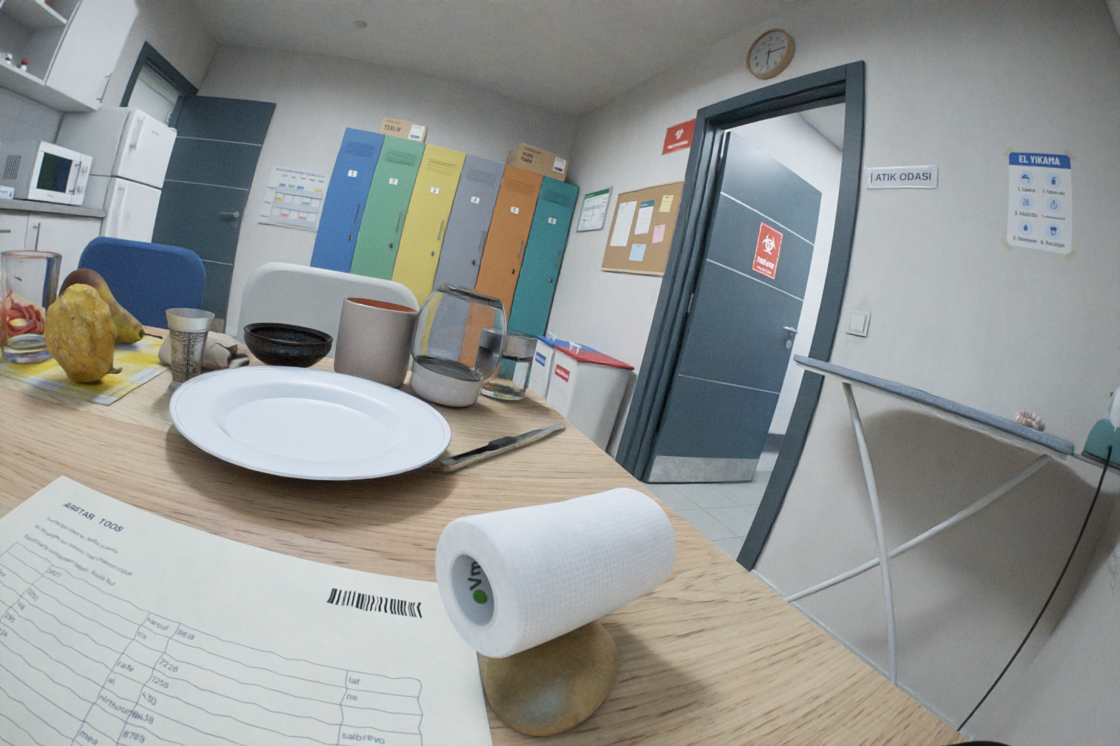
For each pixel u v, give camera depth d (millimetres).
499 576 105
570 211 3460
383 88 3087
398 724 90
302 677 93
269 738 67
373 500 215
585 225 3245
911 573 872
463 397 413
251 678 83
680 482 2475
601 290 2881
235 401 254
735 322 2339
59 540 79
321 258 2824
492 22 2267
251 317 724
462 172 3070
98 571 82
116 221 1344
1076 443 509
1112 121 331
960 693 581
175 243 2539
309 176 3039
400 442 271
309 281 780
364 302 445
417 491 240
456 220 3144
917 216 1010
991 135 728
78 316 169
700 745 100
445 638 133
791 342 2569
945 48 805
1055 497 537
